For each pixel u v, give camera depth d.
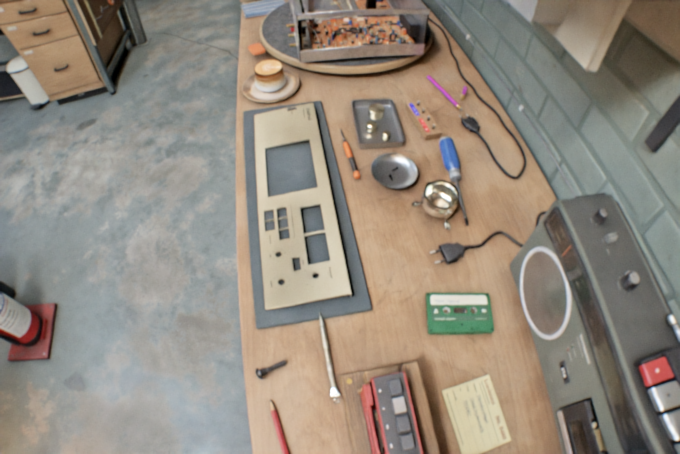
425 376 0.505
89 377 1.255
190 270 1.537
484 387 0.490
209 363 1.324
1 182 1.830
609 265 0.390
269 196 0.669
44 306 1.387
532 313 0.522
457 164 0.688
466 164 0.724
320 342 0.533
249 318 0.551
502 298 0.569
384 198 0.675
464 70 0.908
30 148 1.989
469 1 0.898
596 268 0.388
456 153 0.698
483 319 0.539
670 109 0.382
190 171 1.840
